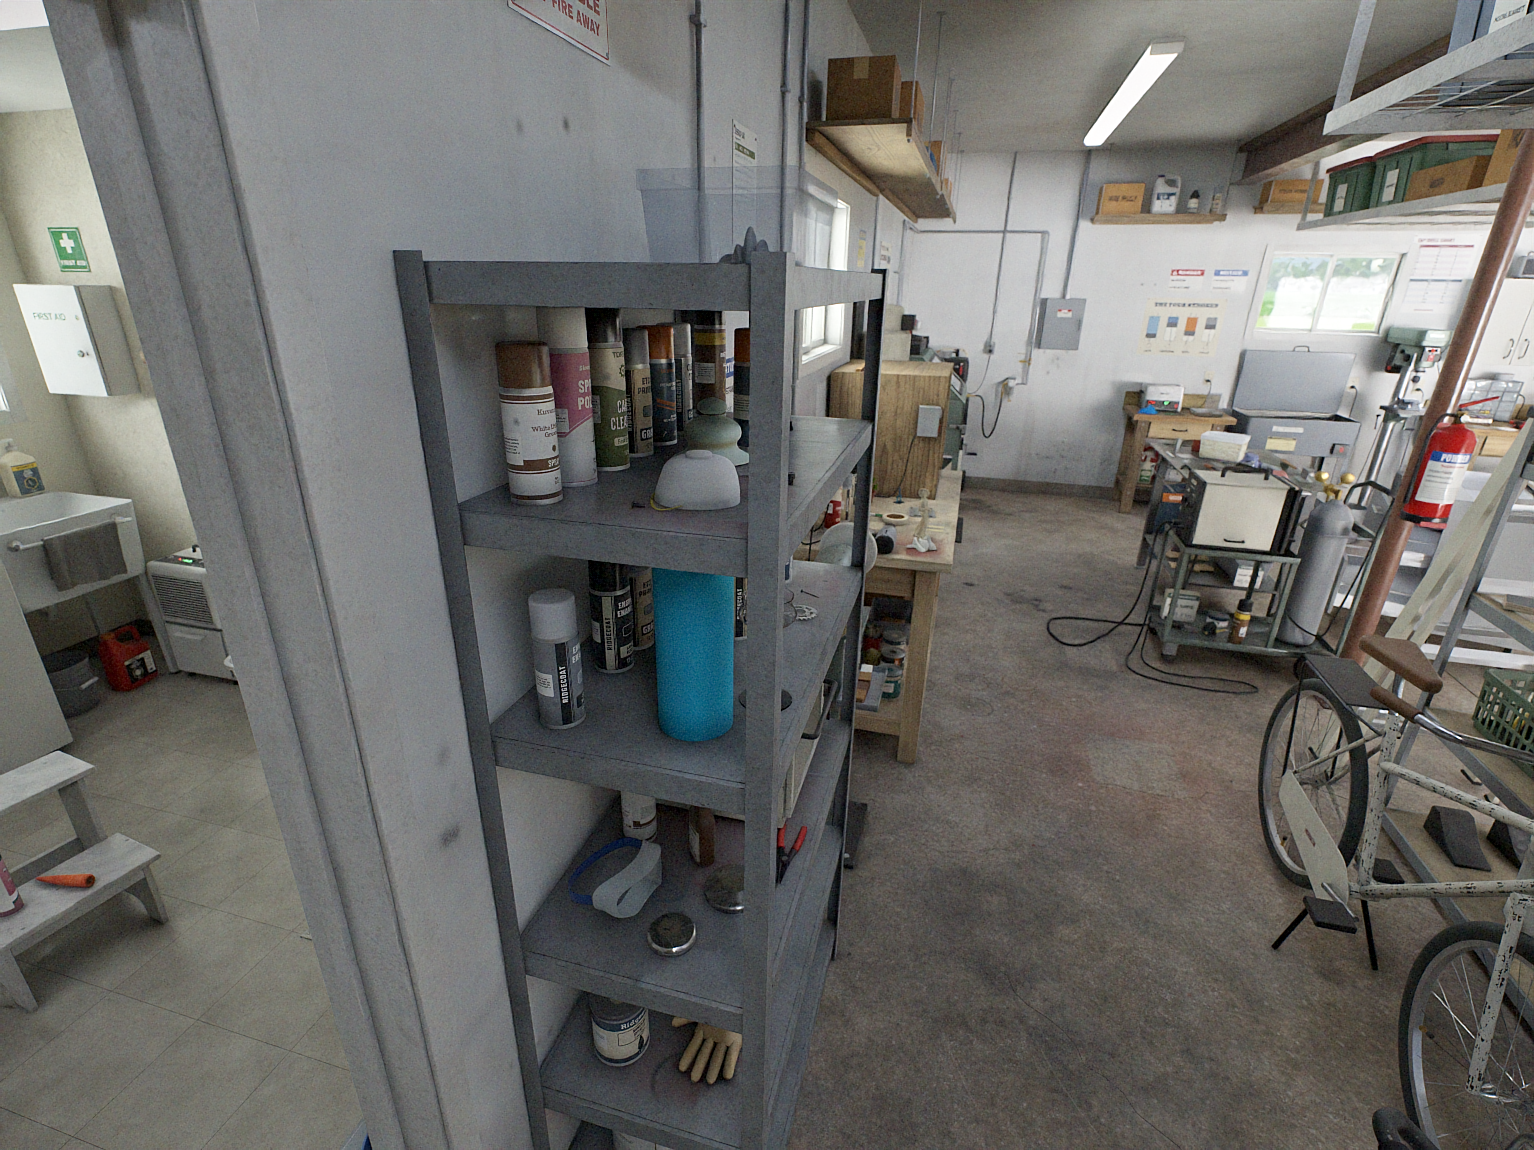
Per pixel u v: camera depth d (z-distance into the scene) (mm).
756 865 1011
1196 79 3944
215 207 653
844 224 3449
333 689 836
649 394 1222
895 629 3610
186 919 2287
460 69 902
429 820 1013
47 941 2205
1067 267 6379
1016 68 3790
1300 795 2297
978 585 4908
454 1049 1115
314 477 752
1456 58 1494
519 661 1185
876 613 3905
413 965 999
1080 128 5215
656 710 1148
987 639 4163
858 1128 1748
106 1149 1685
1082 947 2234
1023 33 3261
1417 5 2877
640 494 1025
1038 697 3585
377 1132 1183
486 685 1105
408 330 858
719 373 1570
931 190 4492
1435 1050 1946
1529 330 5512
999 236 6434
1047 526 6128
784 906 1333
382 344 834
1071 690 3651
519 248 1058
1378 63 3621
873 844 2632
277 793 934
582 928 1282
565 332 981
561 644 1048
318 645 817
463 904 1114
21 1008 2004
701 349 1549
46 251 3297
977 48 3477
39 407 3495
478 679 1026
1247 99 4348
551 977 1231
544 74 1067
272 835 2634
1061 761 3105
